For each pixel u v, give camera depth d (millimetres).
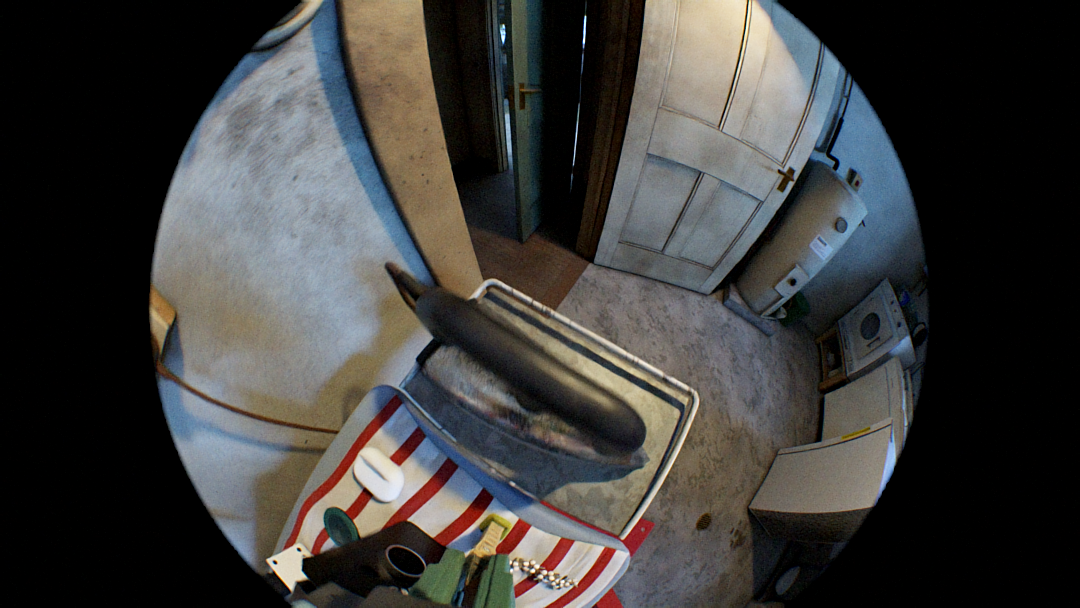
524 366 107
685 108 531
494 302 282
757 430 812
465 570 66
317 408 216
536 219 1565
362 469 137
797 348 1066
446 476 162
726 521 553
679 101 517
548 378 104
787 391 901
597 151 887
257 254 95
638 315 1248
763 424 823
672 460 168
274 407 141
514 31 439
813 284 940
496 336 115
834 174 295
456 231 322
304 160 101
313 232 148
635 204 1006
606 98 653
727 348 1115
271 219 97
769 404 882
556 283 1362
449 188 264
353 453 160
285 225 115
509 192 1966
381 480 135
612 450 100
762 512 448
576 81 1030
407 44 88
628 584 449
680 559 486
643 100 567
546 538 132
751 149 514
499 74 1323
